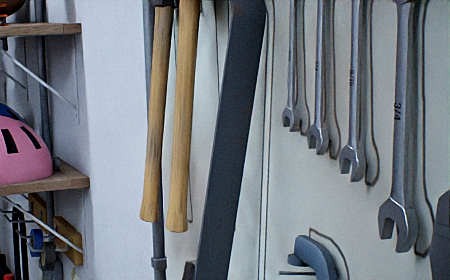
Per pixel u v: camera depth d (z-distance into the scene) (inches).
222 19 40.49
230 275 42.13
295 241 33.82
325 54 31.92
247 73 35.96
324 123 32.40
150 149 45.87
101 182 66.62
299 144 34.39
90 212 70.70
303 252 33.21
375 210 29.63
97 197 68.15
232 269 41.84
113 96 61.54
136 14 55.05
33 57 87.80
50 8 78.48
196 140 44.92
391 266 29.00
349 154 29.64
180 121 40.11
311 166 33.61
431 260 25.66
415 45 26.77
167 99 48.60
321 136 31.43
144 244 57.49
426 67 26.34
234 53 35.54
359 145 30.25
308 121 33.54
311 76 33.03
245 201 39.74
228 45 35.43
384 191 29.03
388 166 28.68
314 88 32.89
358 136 29.46
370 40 29.07
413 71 26.97
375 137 29.27
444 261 25.09
